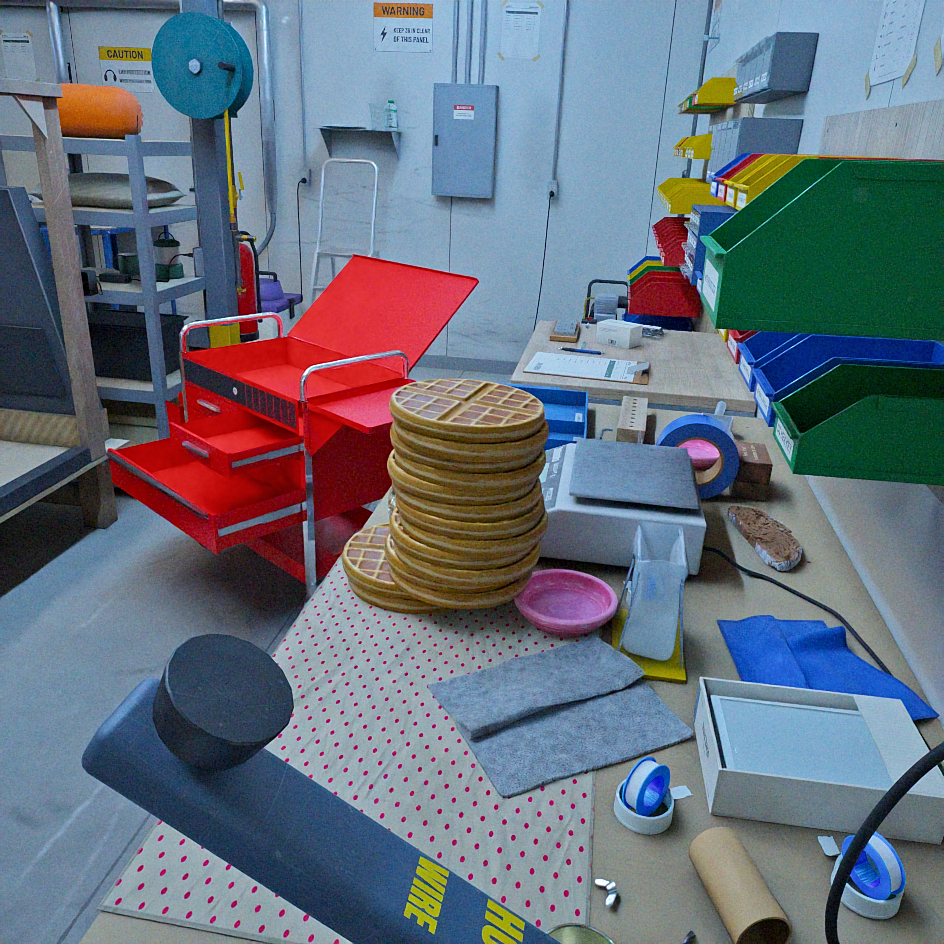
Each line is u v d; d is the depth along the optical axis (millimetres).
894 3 1231
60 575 2759
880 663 912
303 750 751
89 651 2369
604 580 1070
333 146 5032
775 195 727
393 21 4714
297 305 5218
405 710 810
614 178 4826
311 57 4864
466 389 960
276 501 2324
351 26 4764
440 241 5135
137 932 576
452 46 4689
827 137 1479
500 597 932
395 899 345
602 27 4547
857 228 601
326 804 361
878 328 623
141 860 631
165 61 2699
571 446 1285
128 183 2971
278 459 2286
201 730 307
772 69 1755
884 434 680
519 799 706
